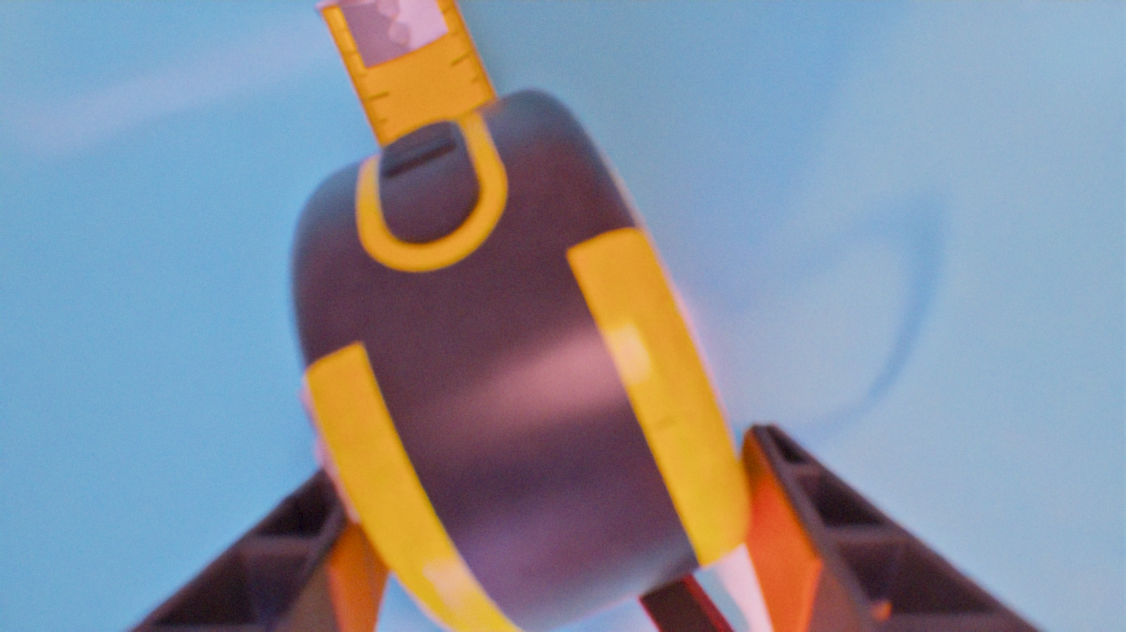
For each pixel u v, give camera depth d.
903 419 0.141
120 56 0.148
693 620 0.118
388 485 0.071
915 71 0.142
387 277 0.074
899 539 0.077
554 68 0.145
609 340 0.070
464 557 0.073
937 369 0.141
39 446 0.147
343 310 0.074
